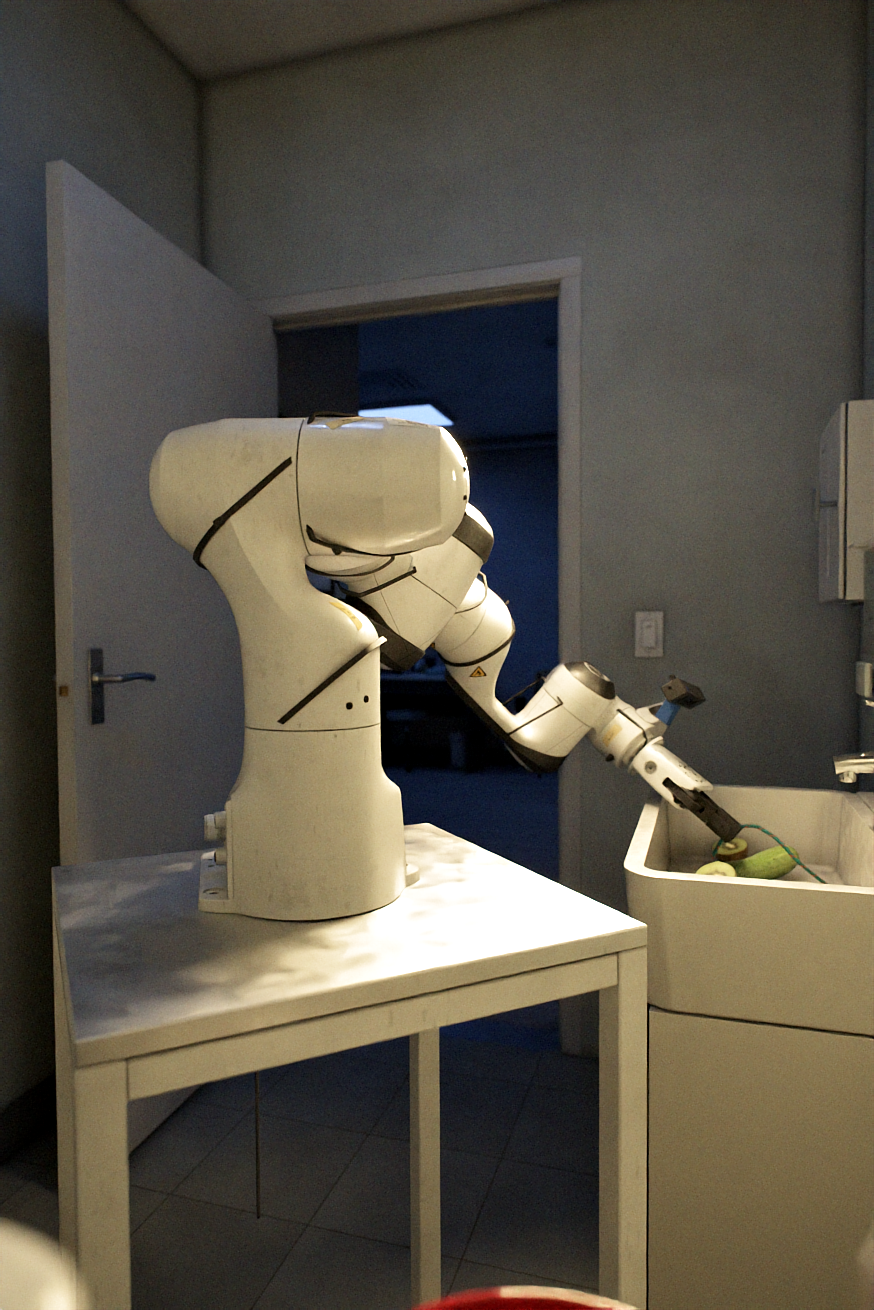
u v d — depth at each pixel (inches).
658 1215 36.11
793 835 53.96
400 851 27.91
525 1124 75.09
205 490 25.24
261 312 92.57
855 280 77.24
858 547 50.76
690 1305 35.84
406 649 38.00
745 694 81.24
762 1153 34.77
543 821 194.11
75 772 64.14
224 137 95.81
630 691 84.45
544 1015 96.32
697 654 82.43
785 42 78.32
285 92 93.40
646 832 42.96
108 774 67.84
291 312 94.22
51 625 75.12
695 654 82.48
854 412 57.01
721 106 80.14
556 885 28.23
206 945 23.01
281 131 93.69
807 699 79.62
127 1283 18.26
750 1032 34.75
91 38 79.65
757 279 79.70
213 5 84.67
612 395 84.01
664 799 53.98
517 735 48.75
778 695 80.36
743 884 34.27
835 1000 33.72
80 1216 17.80
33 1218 63.39
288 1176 68.11
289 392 117.51
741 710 81.40
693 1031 35.43
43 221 74.02
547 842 174.87
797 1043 34.23
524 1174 68.19
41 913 74.14
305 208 93.15
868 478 56.89
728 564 81.31
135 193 85.85
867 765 42.68
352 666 25.80
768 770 80.85
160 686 74.65
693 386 81.72
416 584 37.37
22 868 72.06
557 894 27.27
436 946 22.84
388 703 286.93
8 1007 70.68
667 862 52.13
